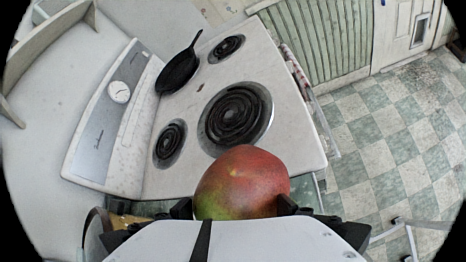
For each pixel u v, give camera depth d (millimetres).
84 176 318
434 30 596
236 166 142
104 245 53
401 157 725
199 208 121
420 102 749
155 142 560
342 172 930
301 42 877
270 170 151
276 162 165
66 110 363
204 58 692
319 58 978
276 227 65
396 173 706
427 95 720
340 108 1143
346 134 1031
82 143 344
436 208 413
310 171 266
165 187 426
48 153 270
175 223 73
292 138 311
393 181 698
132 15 632
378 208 682
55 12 249
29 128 222
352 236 61
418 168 615
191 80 647
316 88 1212
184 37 806
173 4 639
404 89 870
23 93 209
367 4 614
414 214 508
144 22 683
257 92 419
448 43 588
